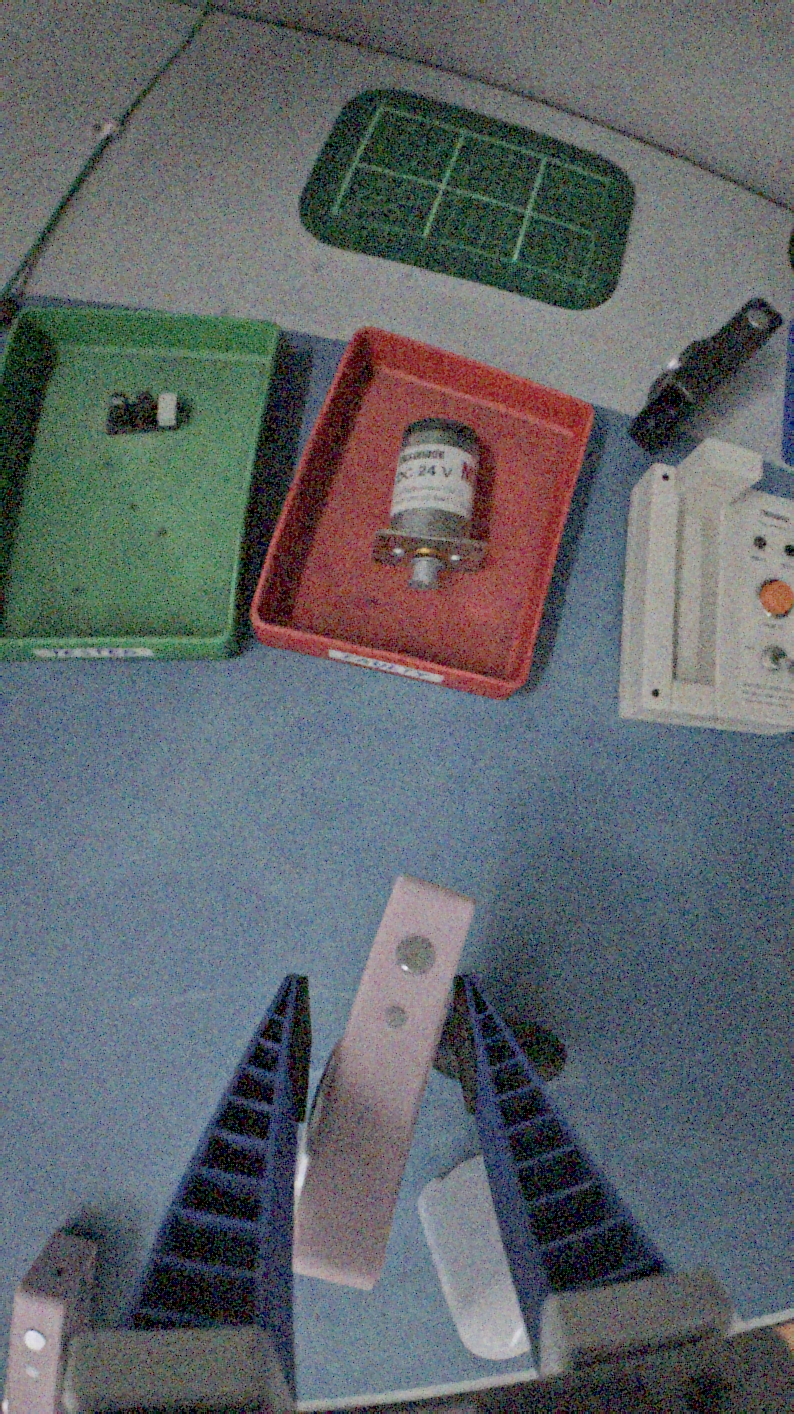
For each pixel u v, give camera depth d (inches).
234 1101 4.57
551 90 12.75
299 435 10.56
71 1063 8.93
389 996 6.08
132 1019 9.55
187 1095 10.04
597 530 13.86
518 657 12.72
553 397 12.16
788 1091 16.69
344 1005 11.59
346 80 9.70
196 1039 10.16
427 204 11.14
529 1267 4.28
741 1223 16.06
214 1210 4.01
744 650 14.18
